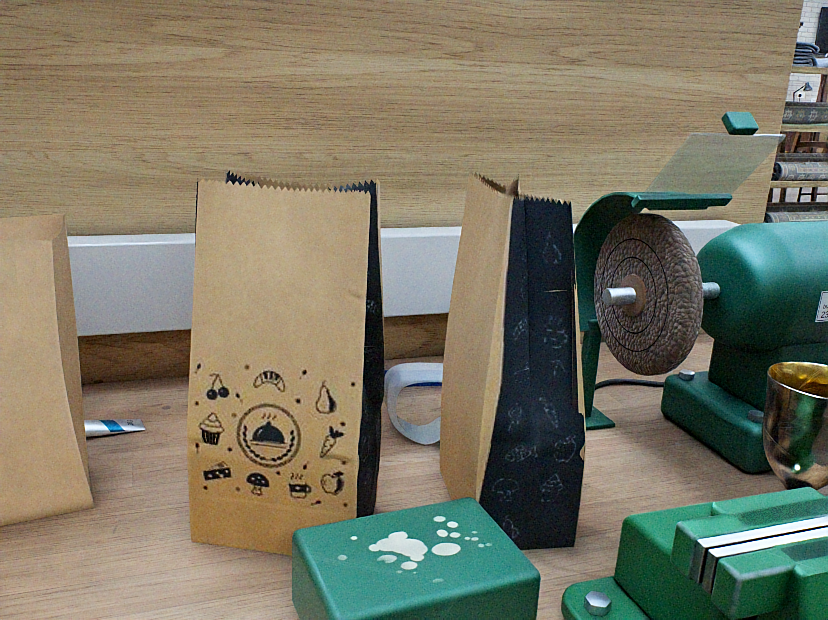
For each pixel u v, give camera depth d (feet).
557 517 2.007
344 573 1.592
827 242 2.432
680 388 2.733
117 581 1.836
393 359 3.267
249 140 2.825
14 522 2.034
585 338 2.694
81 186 2.691
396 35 2.881
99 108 2.637
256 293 1.847
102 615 1.725
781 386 1.890
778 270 2.344
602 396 2.996
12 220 2.045
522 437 1.900
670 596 1.639
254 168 2.861
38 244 1.864
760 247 2.384
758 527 1.440
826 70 18.050
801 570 1.321
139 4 2.582
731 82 3.404
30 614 1.718
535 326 1.897
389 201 3.065
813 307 2.366
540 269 1.872
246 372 1.865
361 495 1.918
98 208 2.730
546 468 1.945
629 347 2.428
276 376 1.856
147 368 2.956
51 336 1.939
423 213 3.126
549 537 2.024
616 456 2.539
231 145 2.810
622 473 2.435
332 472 1.871
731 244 2.440
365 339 1.949
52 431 2.005
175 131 2.735
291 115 2.846
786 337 2.408
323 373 1.837
